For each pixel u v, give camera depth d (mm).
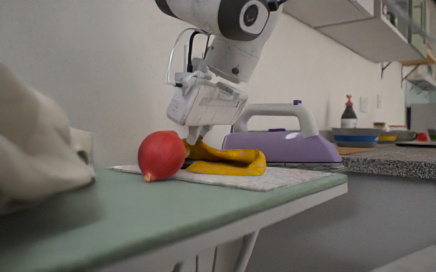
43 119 304
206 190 445
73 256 217
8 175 228
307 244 962
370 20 1362
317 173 593
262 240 1049
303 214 969
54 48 620
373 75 2236
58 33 625
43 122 303
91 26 676
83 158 434
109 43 708
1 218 301
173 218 309
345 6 1209
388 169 818
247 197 405
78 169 299
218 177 531
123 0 733
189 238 294
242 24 499
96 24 684
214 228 322
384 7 1472
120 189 443
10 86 271
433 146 1328
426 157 886
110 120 713
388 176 836
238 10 482
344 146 1302
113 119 719
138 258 251
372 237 858
